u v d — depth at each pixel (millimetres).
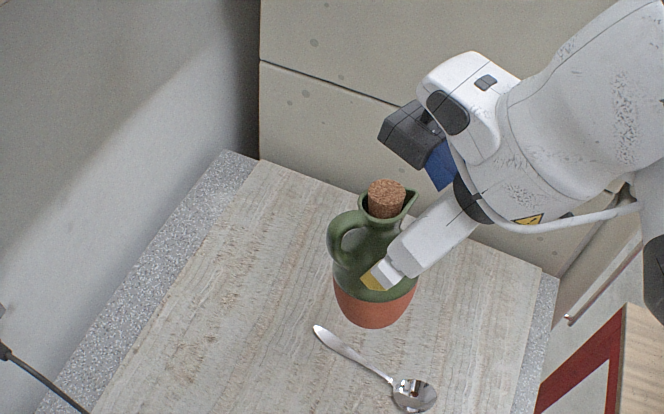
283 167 835
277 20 658
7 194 442
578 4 510
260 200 790
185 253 720
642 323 753
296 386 637
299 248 753
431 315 726
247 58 849
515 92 311
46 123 461
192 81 711
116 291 668
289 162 865
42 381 377
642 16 228
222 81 799
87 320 669
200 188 789
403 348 691
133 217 701
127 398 588
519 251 837
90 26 463
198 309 672
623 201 694
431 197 815
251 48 847
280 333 674
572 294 869
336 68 689
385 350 685
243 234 750
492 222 386
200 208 768
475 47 597
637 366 708
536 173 303
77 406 414
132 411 581
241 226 758
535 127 294
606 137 264
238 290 698
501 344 718
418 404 641
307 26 651
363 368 666
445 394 663
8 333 507
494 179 325
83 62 477
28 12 377
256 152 1071
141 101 611
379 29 622
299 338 675
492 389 677
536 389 690
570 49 269
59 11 413
